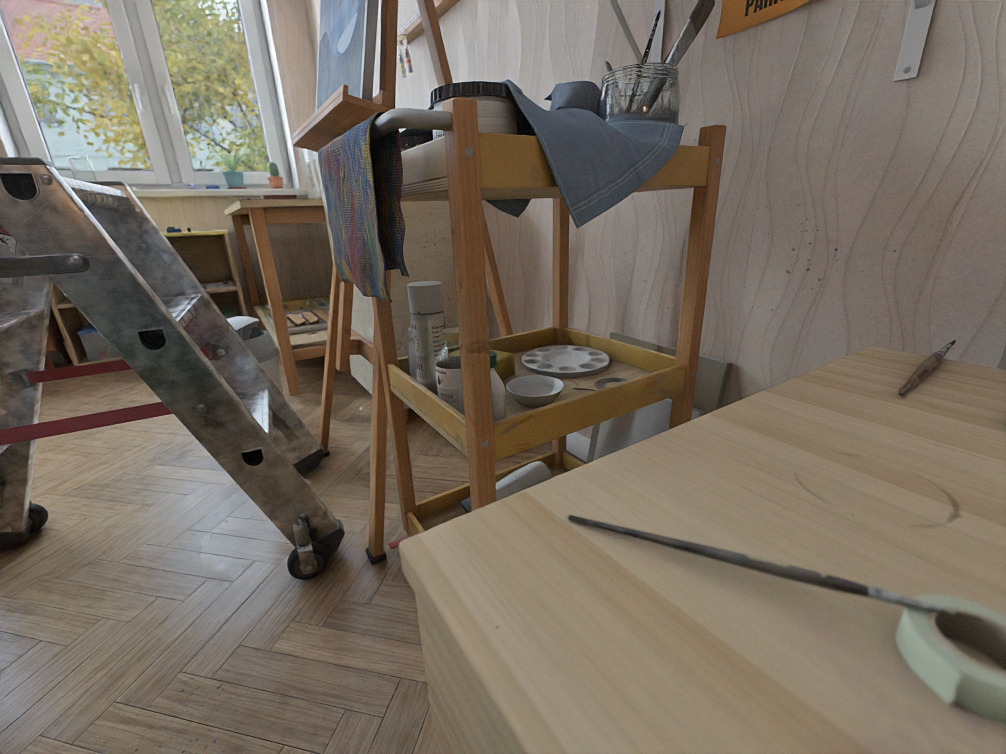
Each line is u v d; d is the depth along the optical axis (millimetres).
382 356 781
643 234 958
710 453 321
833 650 177
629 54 893
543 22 1070
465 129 418
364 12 742
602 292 1097
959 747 144
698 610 197
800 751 145
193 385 744
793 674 169
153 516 1116
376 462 907
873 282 640
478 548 239
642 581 214
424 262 1426
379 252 483
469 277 462
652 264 955
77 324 2371
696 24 590
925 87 554
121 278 662
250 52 2680
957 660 156
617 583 213
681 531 245
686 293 691
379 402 894
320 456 1275
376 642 760
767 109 707
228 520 1089
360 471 1277
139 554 988
